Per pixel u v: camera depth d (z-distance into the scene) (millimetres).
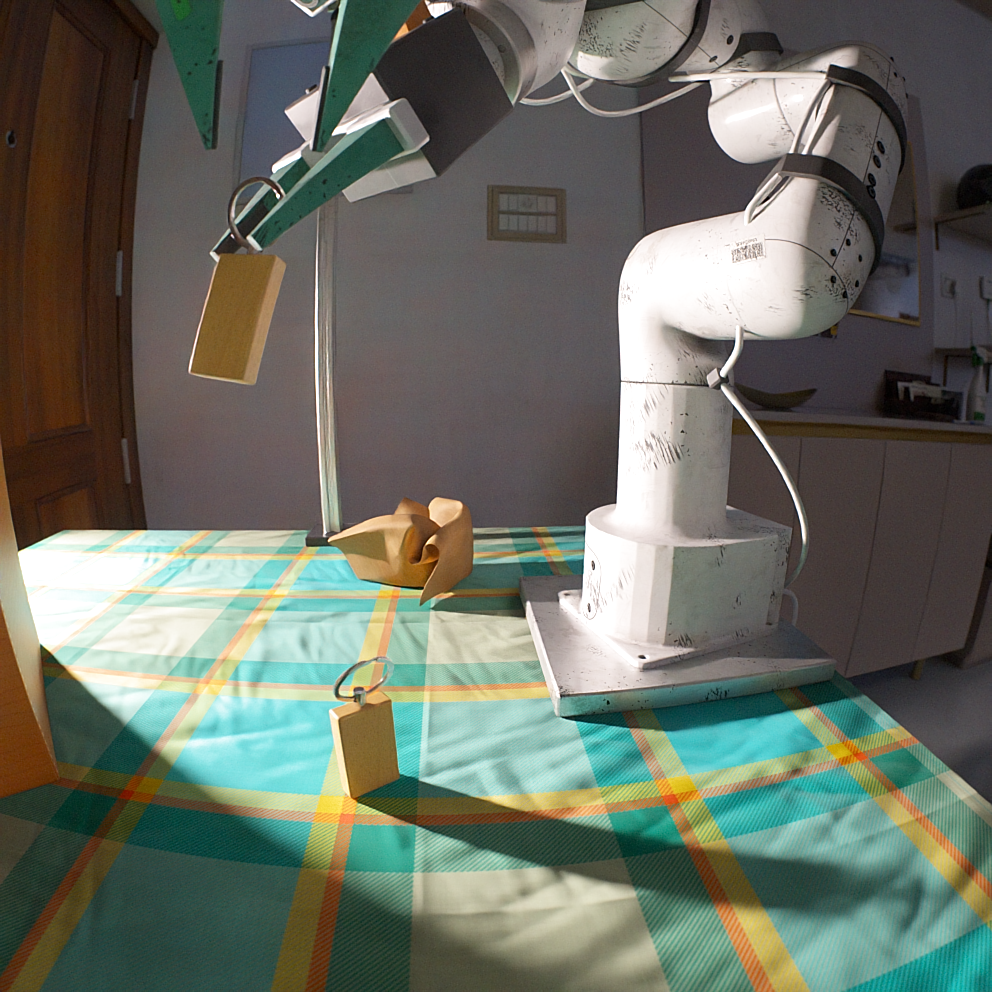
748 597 358
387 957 155
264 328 195
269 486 1481
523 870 200
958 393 1347
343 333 1416
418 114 198
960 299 1587
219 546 621
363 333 1422
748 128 355
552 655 357
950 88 1393
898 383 1533
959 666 1582
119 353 1278
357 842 212
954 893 148
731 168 1397
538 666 375
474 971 151
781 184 1420
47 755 209
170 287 1324
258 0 1146
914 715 1374
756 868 189
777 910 165
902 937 137
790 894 171
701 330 326
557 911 178
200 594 477
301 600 478
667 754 274
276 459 1467
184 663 353
